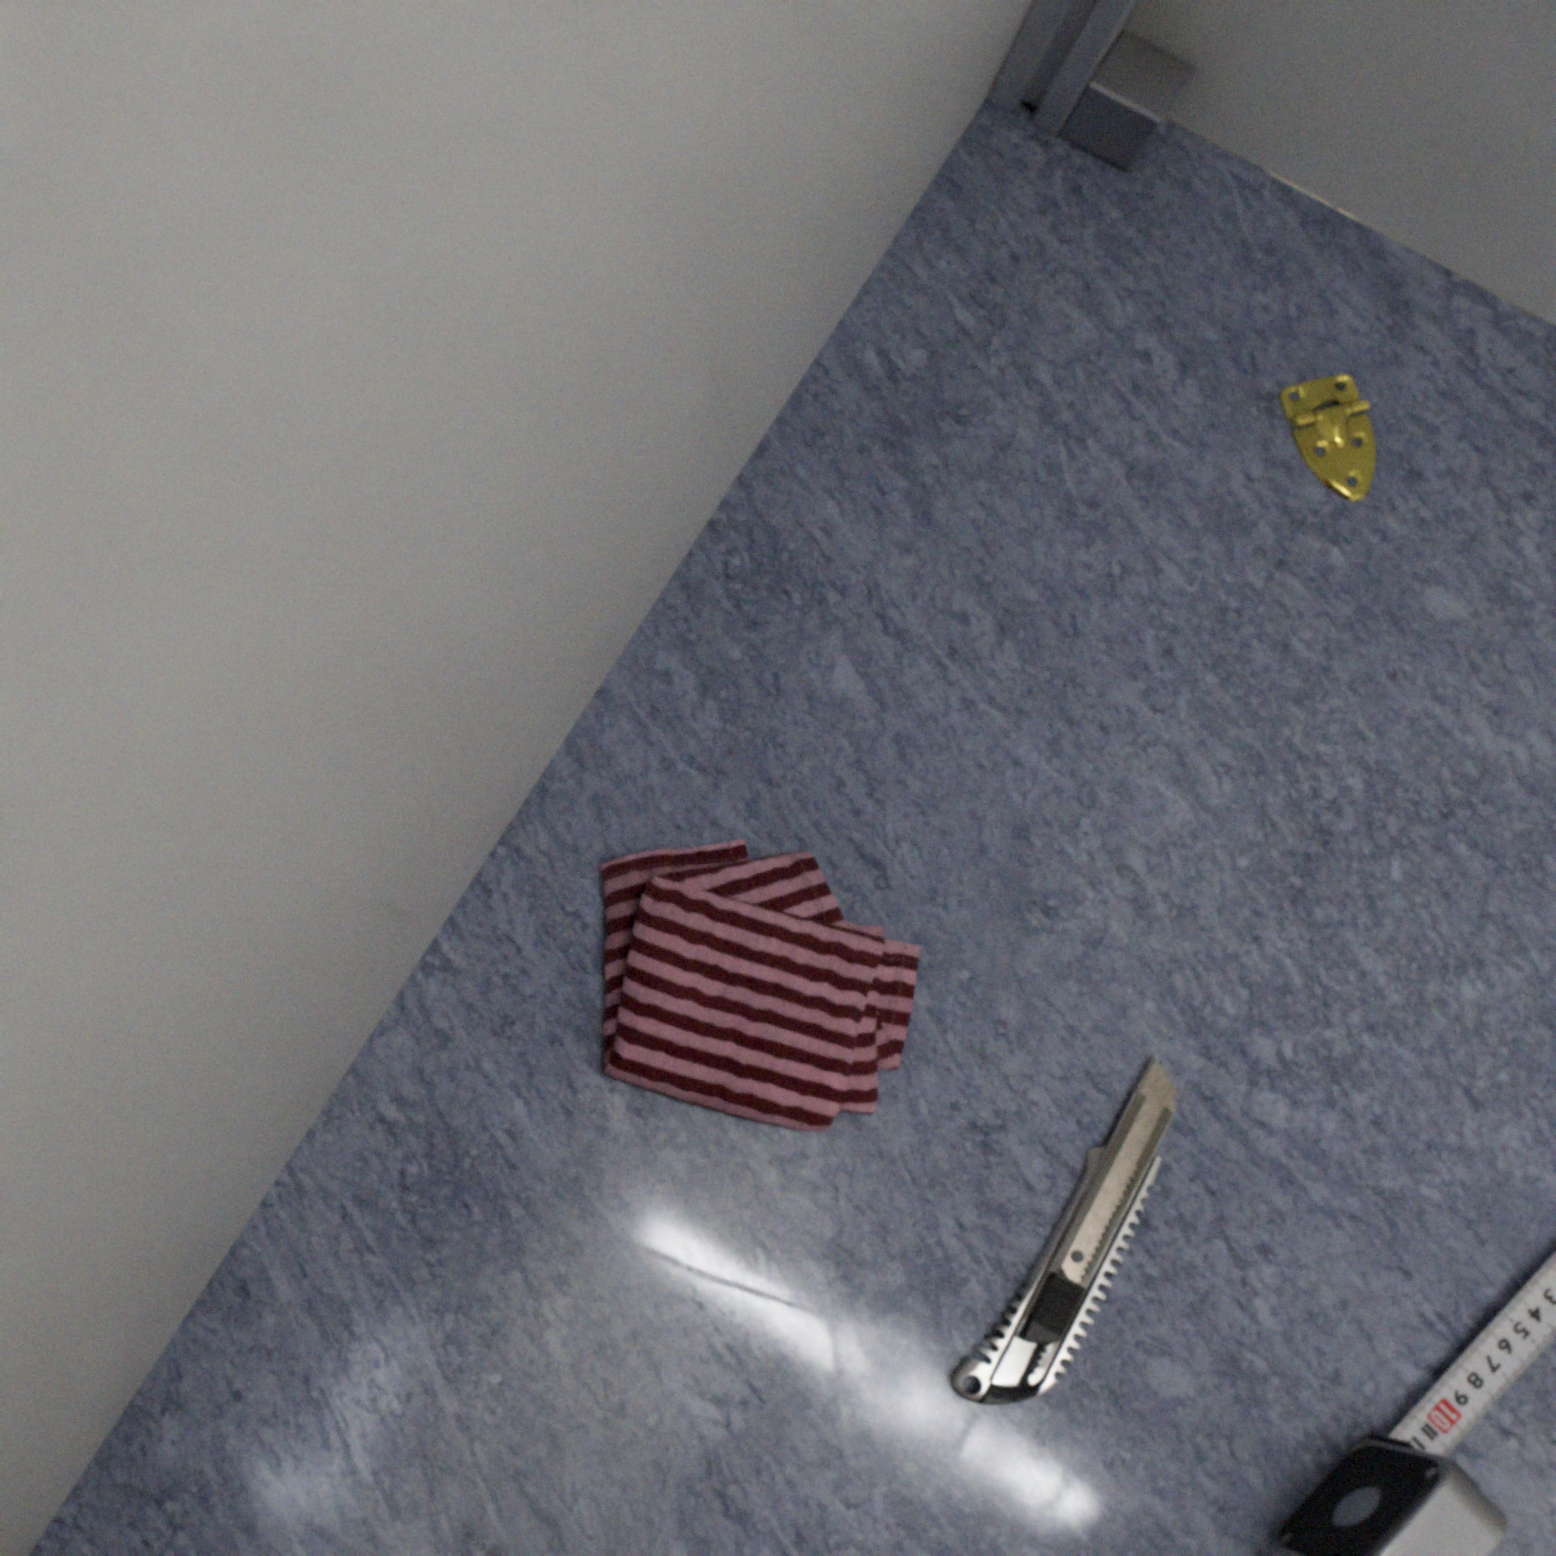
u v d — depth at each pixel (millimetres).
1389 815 676
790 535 702
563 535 391
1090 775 680
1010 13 628
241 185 140
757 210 375
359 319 184
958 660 690
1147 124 705
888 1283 640
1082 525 702
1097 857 673
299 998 434
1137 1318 637
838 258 579
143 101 119
